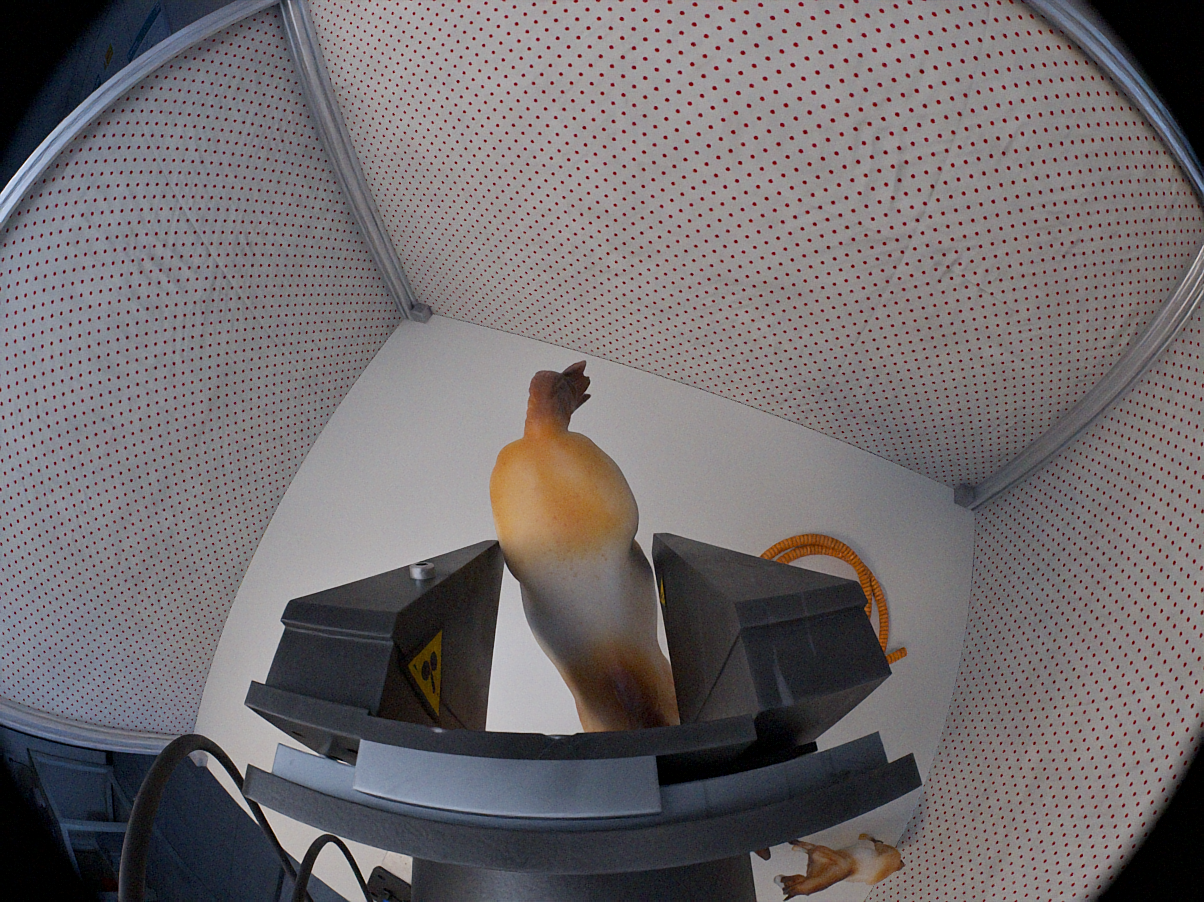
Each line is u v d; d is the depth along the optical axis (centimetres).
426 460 61.1
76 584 19.1
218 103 20.8
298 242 45.6
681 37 22.6
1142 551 13.3
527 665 47.7
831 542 50.2
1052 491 33.2
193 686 39.9
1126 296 13.8
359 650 5.9
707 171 34.5
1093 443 25.5
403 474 60.2
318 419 63.1
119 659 24.9
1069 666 19.7
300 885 7.0
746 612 6.3
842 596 6.3
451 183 46.3
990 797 20.4
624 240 46.4
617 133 34.1
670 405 63.7
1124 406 19.3
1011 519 41.7
